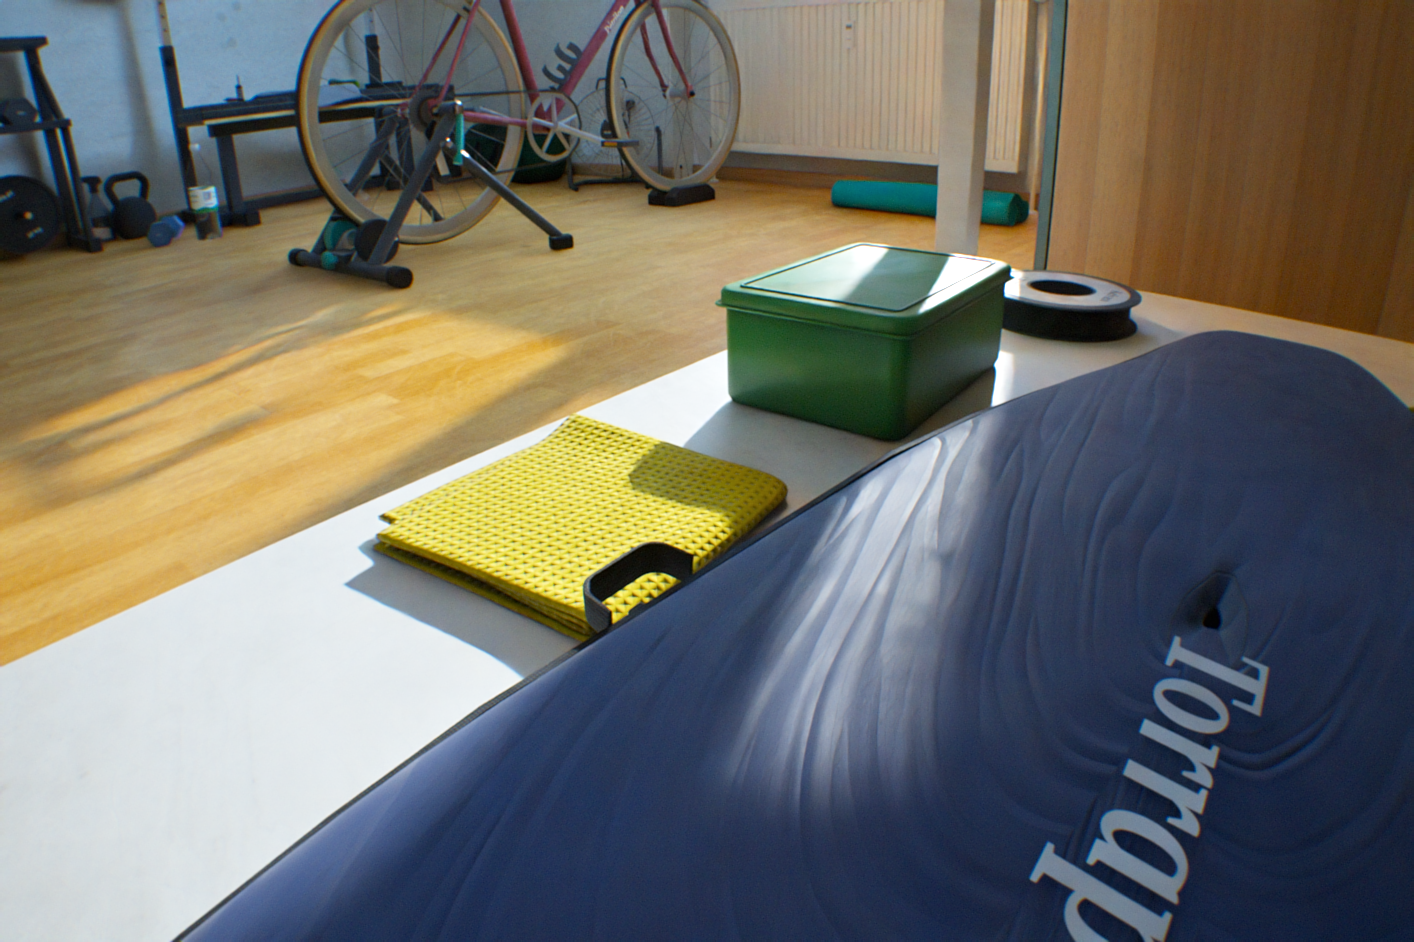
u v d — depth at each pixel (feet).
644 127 11.347
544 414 3.583
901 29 8.722
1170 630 0.737
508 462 1.514
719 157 9.635
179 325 5.219
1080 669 0.690
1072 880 0.488
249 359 4.440
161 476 3.067
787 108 9.961
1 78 8.099
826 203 9.188
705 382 2.003
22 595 2.283
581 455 1.543
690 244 7.031
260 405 3.765
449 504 1.370
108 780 0.836
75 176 8.193
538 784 0.598
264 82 10.615
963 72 2.869
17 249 8.333
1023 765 0.588
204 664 1.035
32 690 0.966
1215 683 0.661
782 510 1.423
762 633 0.769
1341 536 0.872
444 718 0.960
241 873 0.739
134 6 8.991
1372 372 2.069
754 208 8.869
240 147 10.611
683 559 0.932
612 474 1.471
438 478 1.551
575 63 7.634
